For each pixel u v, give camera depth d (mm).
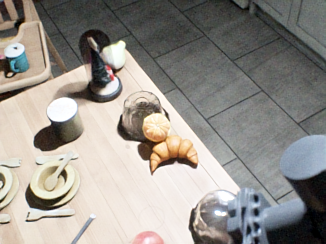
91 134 1222
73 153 1119
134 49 2805
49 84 1358
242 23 2897
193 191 1087
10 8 1986
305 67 2604
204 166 1131
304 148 426
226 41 2796
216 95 2510
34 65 1645
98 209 1073
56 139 1219
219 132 2341
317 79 2537
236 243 495
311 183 400
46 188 1102
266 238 470
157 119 1115
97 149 1188
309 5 2399
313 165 402
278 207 482
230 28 2873
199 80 2594
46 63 1624
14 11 2001
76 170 1150
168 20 2968
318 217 444
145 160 1155
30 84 1595
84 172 1144
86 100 1305
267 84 2538
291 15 2560
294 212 462
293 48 2714
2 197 1074
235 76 2595
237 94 2504
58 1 3189
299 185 408
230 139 2308
